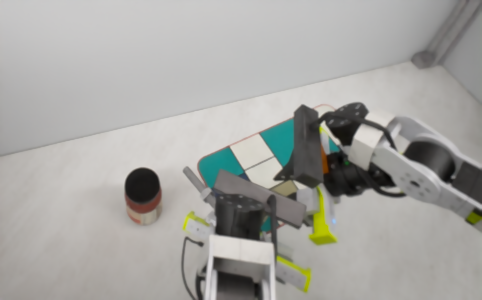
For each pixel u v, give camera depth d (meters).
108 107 0.946
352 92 1.102
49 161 0.952
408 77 1.140
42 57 0.778
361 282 0.770
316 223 0.558
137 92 0.936
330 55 1.051
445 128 1.019
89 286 0.765
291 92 1.101
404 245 0.818
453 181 0.467
